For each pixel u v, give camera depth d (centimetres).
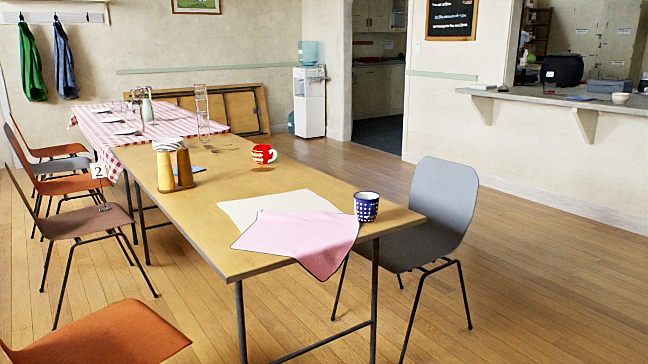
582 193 343.2
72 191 276.7
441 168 213.8
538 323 218.2
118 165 264.7
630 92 340.3
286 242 140.4
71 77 478.4
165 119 351.6
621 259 279.0
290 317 224.7
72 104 500.2
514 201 377.1
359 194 156.8
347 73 571.7
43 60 475.4
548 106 350.3
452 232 207.2
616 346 201.6
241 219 158.2
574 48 904.7
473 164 424.3
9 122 471.4
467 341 205.9
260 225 152.8
